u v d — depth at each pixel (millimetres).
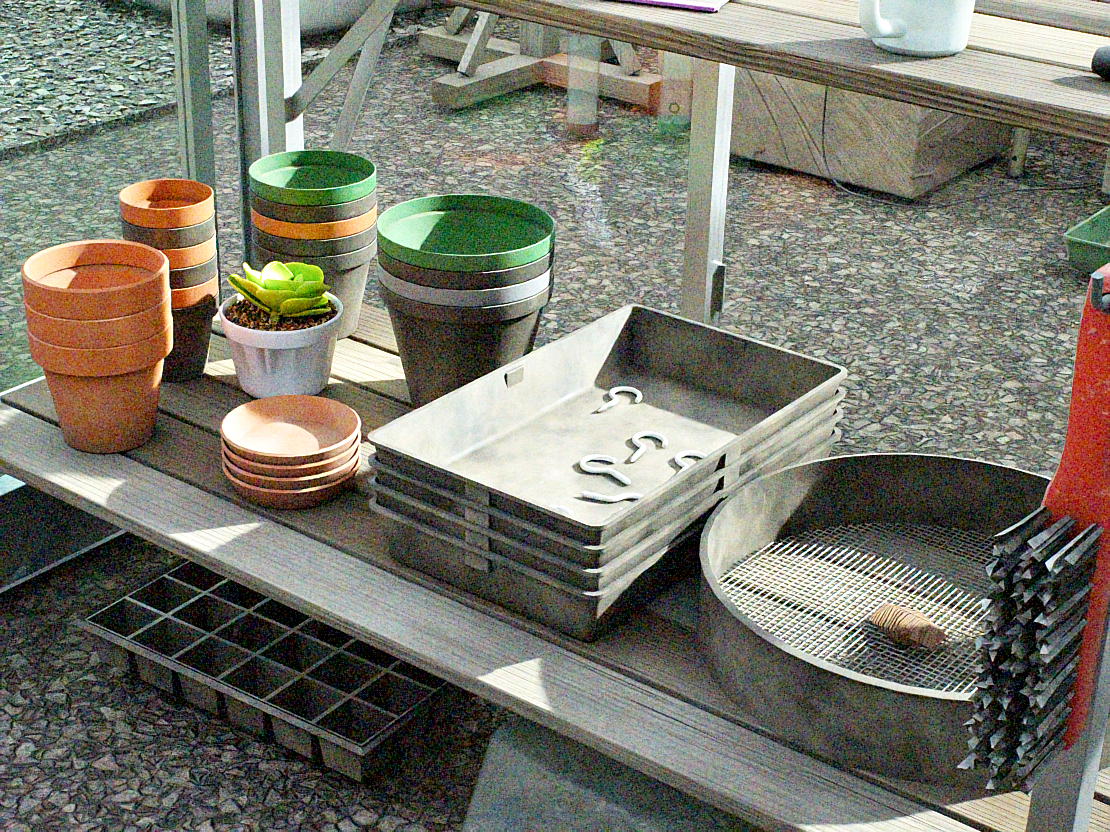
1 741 1827
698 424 1689
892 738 1313
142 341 1690
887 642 1491
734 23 1093
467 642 1471
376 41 2000
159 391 1759
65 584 2092
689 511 1514
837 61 1027
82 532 2112
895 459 1617
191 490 1684
